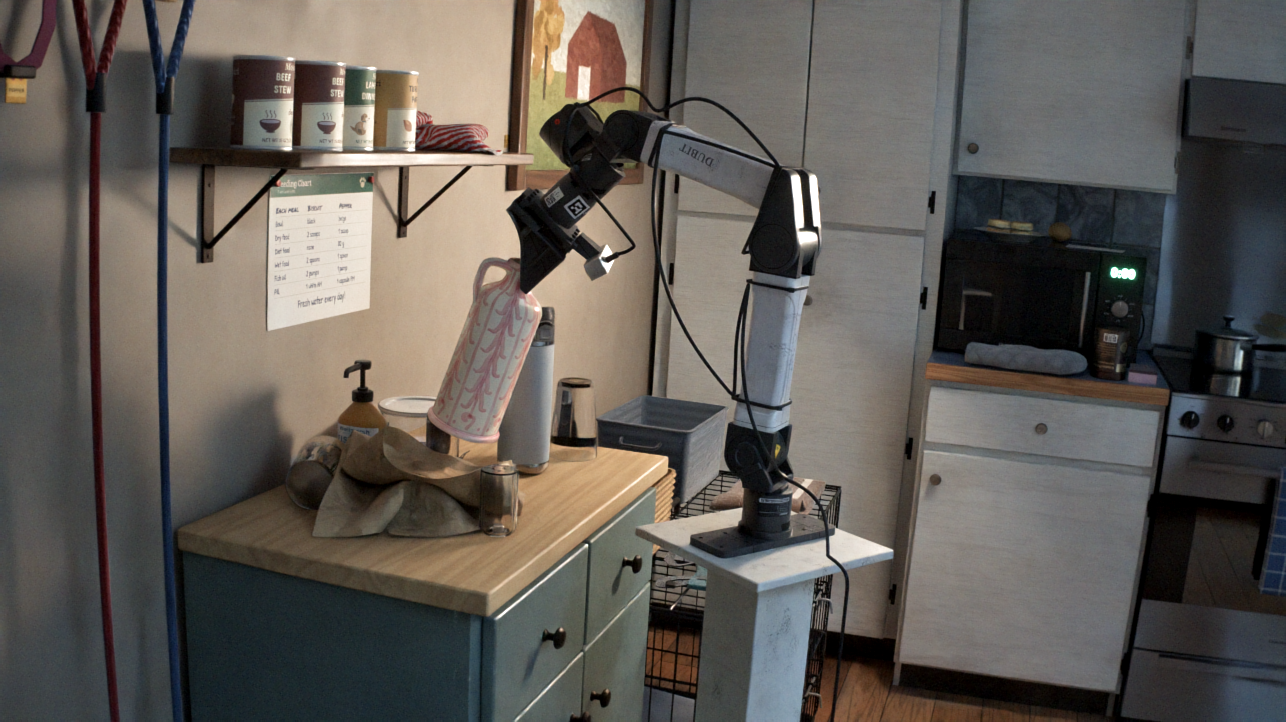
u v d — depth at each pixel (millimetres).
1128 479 2865
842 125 3127
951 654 3067
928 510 3036
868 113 3101
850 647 3417
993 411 2950
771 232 1449
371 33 1842
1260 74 2900
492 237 2354
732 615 1532
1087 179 3083
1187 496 2796
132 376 1409
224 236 1555
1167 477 2806
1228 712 2830
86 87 1209
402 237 2004
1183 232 3303
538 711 1562
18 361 1225
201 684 1525
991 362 2911
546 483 1807
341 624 1436
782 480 1514
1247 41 2898
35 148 1214
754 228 1456
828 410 3246
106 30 1224
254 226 1616
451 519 1558
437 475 1612
